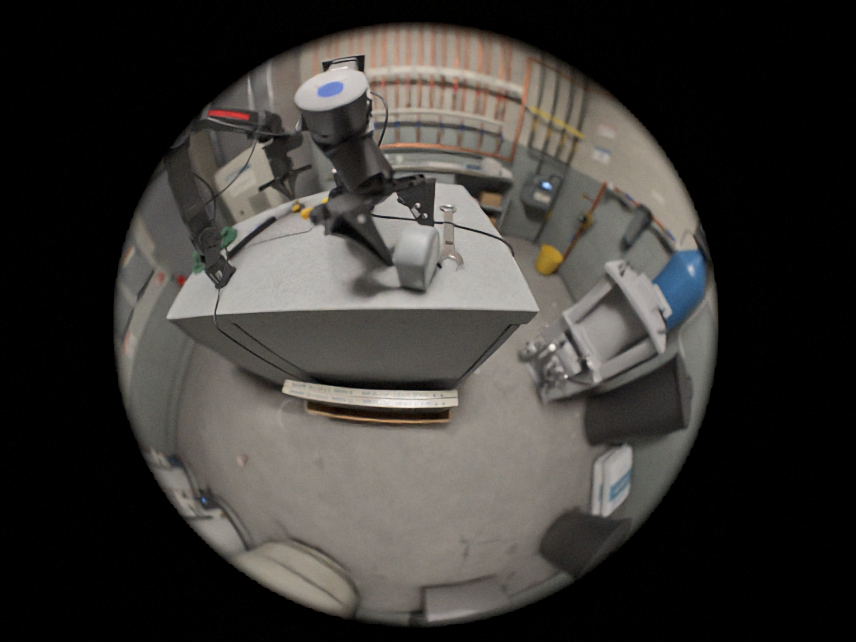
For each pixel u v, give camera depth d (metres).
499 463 0.736
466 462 0.757
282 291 0.216
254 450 0.664
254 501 0.439
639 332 0.319
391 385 0.602
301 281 0.225
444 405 0.485
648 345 0.257
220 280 0.219
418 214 0.203
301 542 0.353
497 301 0.209
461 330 0.256
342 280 0.224
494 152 1.068
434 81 0.485
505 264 0.249
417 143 1.034
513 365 1.058
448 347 0.309
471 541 0.453
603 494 0.333
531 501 0.558
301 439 0.778
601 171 0.575
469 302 0.206
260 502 0.453
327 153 0.112
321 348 0.319
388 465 0.751
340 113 0.062
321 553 0.334
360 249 0.260
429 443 0.824
